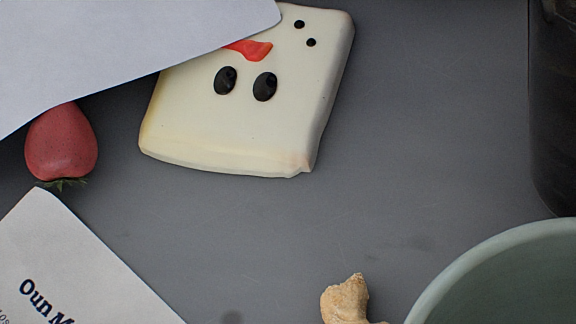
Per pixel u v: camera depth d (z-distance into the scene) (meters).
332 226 0.472
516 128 0.483
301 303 0.458
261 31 0.506
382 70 0.502
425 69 0.500
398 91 0.497
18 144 0.505
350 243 0.467
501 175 0.474
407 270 0.460
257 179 0.485
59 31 0.491
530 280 0.396
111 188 0.490
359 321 0.440
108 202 0.487
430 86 0.496
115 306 0.465
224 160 0.486
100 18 0.494
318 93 0.489
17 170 0.499
